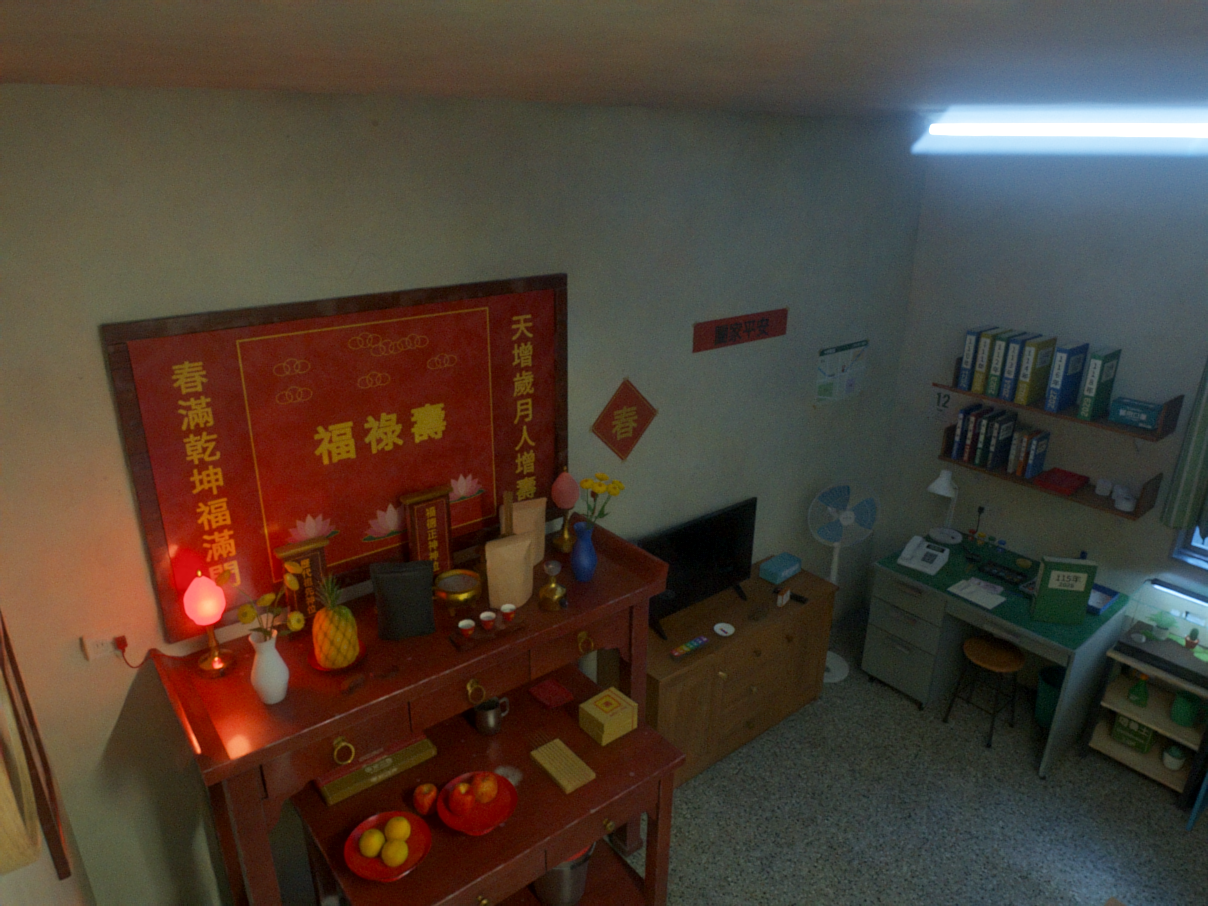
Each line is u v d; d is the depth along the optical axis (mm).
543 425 2967
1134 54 1144
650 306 3155
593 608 2633
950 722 3978
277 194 2173
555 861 2317
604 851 2968
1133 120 2294
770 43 1135
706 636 3475
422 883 2076
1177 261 3299
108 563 2164
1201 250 3223
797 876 3121
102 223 1935
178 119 1974
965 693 4194
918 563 3963
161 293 2062
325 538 2444
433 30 1035
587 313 2967
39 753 1705
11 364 1897
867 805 3467
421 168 2409
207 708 2138
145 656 2297
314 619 2289
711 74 1614
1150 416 3377
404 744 2529
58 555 2079
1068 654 3324
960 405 4216
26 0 789
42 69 1465
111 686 2259
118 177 1928
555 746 2542
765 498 4008
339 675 2283
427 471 2708
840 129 3576
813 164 3527
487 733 2610
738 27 992
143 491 2137
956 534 4281
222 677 2266
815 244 3692
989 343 3791
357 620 2552
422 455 2678
